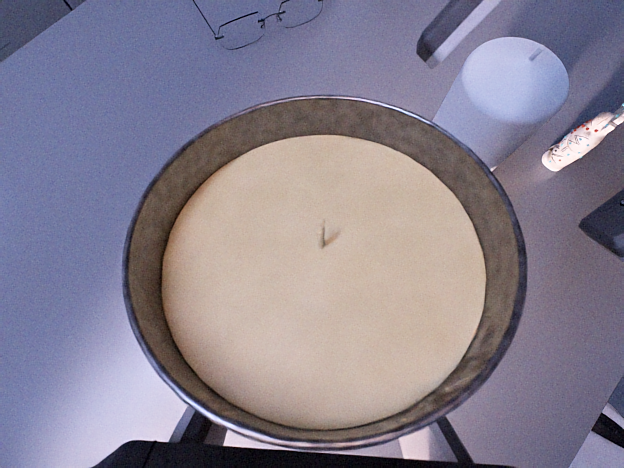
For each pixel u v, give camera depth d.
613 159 0.333
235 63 0.377
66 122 0.360
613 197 0.103
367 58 0.375
